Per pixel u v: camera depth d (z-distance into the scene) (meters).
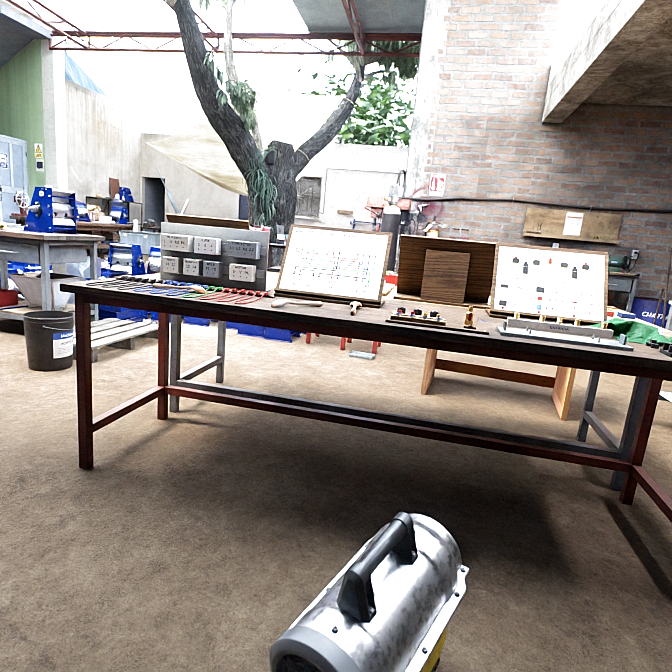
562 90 5.303
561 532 1.857
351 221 12.375
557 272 1.982
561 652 1.296
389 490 2.050
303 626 0.917
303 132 10.316
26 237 3.669
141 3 8.476
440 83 6.493
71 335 3.226
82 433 1.963
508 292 1.984
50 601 1.310
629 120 6.108
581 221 6.417
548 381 3.582
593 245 6.473
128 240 8.050
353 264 1.992
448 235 6.846
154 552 1.538
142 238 8.061
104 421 2.064
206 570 1.480
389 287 2.658
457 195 6.718
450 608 1.077
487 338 1.504
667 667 1.280
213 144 10.320
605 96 5.840
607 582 1.594
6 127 10.683
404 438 2.603
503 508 1.990
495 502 2.032
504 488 2.158
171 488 1.913
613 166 6.244
